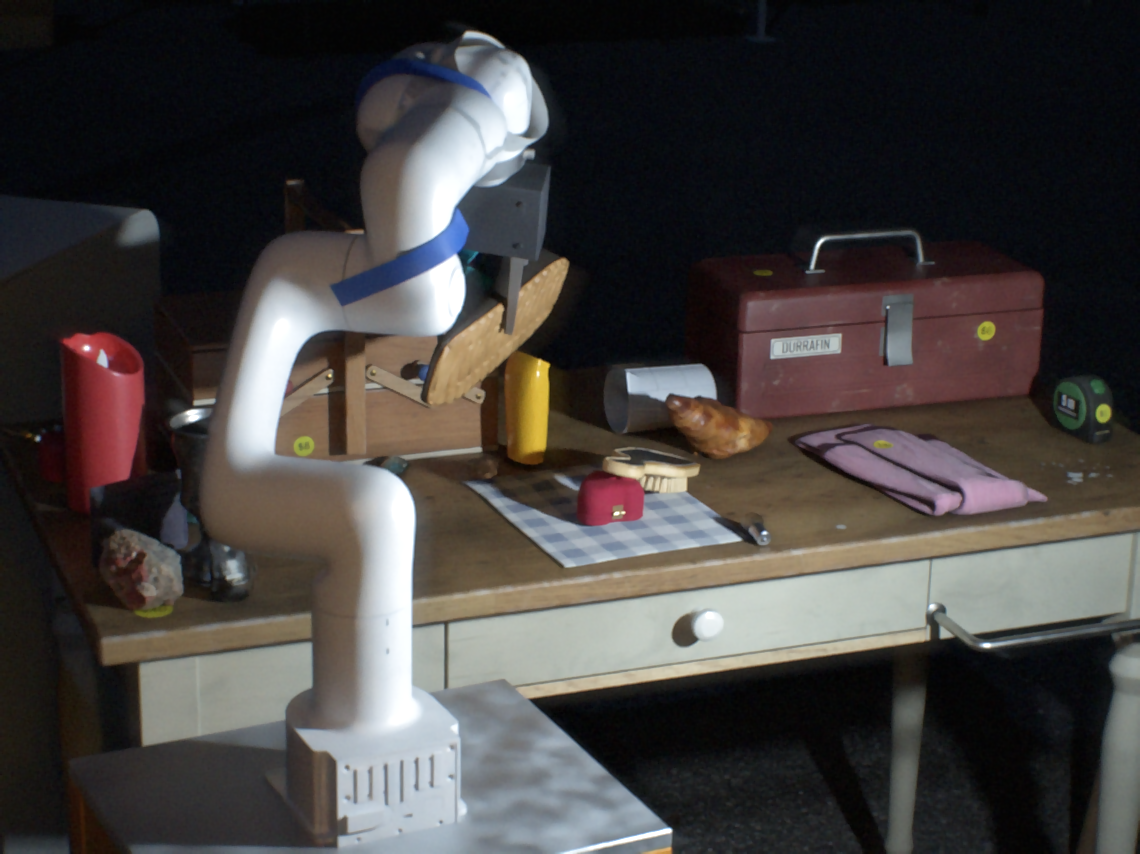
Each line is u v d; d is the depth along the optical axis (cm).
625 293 604.6
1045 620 261.6
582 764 208.8
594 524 244.6
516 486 255.8
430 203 195.6
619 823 199.0
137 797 201.6
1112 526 254.0
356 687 195.5
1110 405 272.6
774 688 389.3
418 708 200.8
